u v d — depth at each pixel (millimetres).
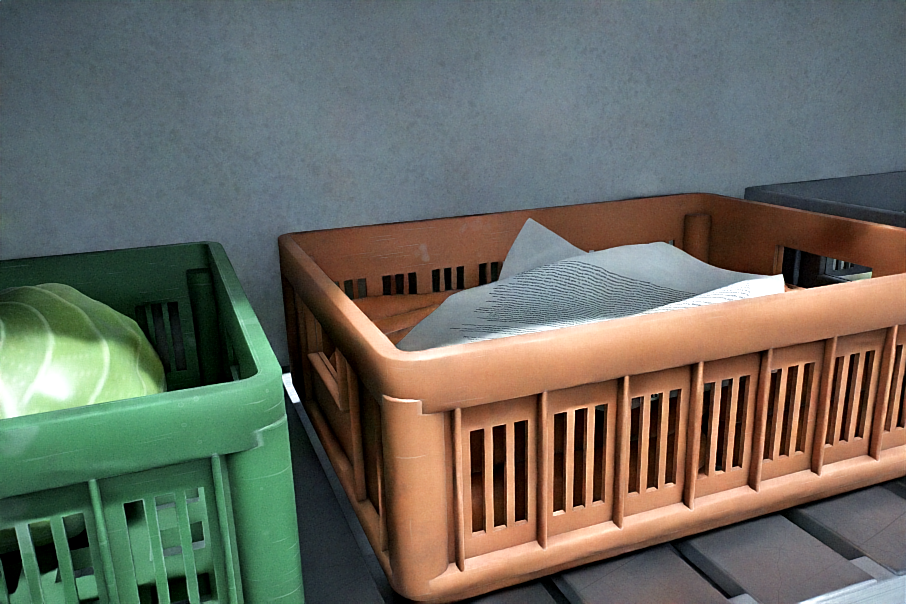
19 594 356
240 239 630
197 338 549
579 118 715
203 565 372
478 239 622
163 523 408
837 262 779
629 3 703
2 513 270
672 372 366
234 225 625
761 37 766
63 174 570
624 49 713
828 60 804
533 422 343
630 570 376
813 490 415
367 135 646
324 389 492
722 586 378
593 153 731
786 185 727
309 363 523
